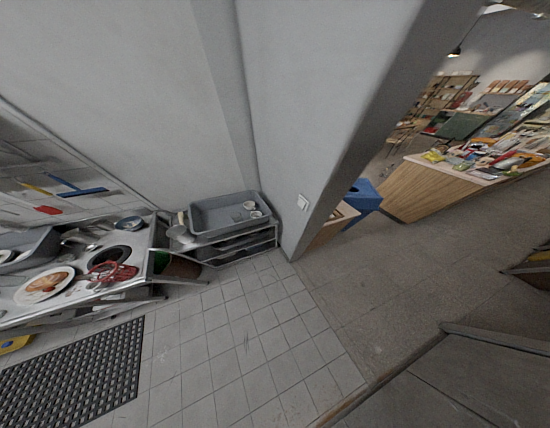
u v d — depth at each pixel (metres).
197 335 1.121
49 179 0.637
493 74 3.884
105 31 0.399
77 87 0.461
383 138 0.312
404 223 2.007
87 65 0.434
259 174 1.066
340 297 1.320
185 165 0.813
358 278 1.447
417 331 1.143
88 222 0.883
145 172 0.767
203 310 1.242
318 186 0.460
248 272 1.489
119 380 0.952
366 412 0.774
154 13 0.402
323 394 0.912
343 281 1.425
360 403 0.887
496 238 1.821
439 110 4.794
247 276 1.458
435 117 4.841
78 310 0.989
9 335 0.722
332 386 0.936
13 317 0.575
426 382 0.802
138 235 0.879
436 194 1.487
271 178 0.854
